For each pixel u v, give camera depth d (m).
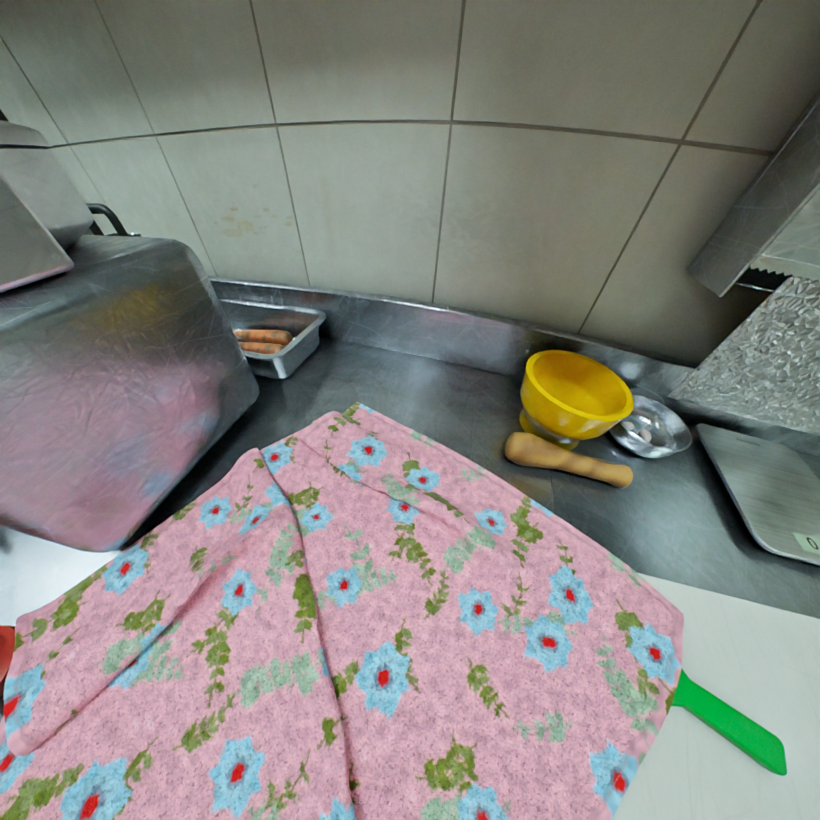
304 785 0.155
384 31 0.226
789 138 0.190
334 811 0.140
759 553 0.268
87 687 0.170
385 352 0.504
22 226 0.134
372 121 0.282
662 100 0.207
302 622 0.214
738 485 0.309
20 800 0.140
